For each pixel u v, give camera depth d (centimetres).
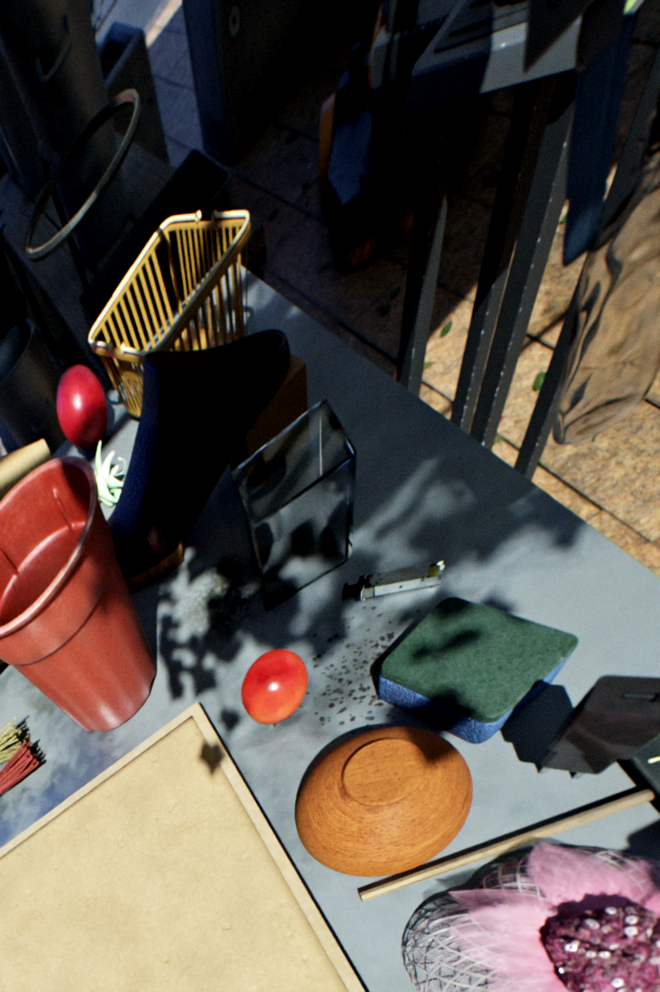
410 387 54.5
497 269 49.9
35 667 34.8
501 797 26.2
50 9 59.1
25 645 31.9
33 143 94.5
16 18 59.5
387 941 27.9
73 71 63.3
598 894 20.8
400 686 28.3
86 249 79.4
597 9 13.7
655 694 18.3
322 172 146.8
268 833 31.6
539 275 41.2
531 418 57.0
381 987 27.5
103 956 37.2
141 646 38.2
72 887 40.5
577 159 15.7
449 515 30.9
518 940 21.7
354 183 130.3
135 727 42.6
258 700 31.9
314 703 33.5
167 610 43.4
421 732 25.7
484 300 52.4
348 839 27.0
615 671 24.5
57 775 47.2
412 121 117.8
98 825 40.3
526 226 38.7
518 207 46.4
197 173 64.2
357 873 28.8
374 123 119.7
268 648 36.5
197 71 181.7
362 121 133.4
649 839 22.5
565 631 26.1
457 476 31.1
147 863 36.6
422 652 27.2
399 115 116.1
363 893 28.5
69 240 46.0
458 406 62.0
